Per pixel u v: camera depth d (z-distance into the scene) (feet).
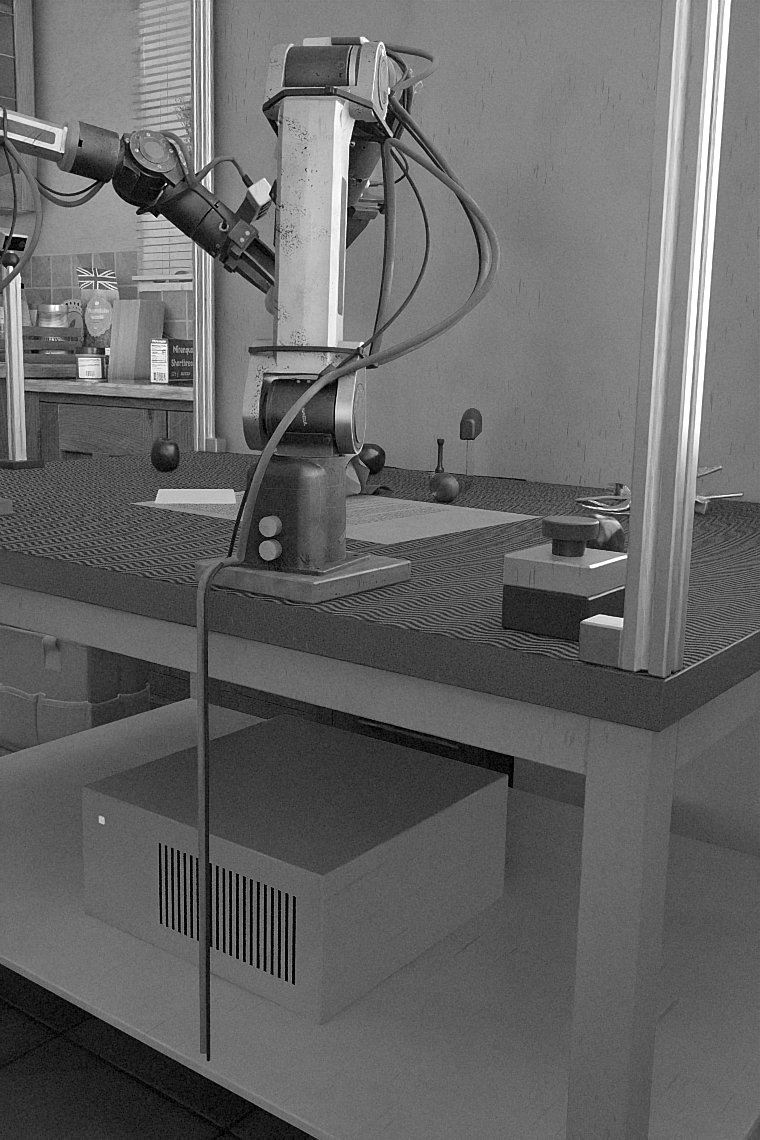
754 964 4.242
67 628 3.460
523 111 5.649
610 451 5.558
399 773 4.622
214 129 6.873
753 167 4.977
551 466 5.755
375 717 2.772
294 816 4.171
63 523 4.097
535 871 4.969
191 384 9.145
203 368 6.990
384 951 4.048
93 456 9.244
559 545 2.621
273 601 2.895
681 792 6.038
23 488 5.078
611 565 2.588
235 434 7.054
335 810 4.234
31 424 9.676
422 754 4.848
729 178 5.040
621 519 4.518
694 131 2.089
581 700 2.386
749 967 4.220
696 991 4.051
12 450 5.929
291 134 2.944
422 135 3.491
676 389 2.173
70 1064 4.791
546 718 2.481
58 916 4.483
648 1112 2.607
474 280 5.907
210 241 4.391
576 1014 2.534
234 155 6.769
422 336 2.949
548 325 5.683
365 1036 3.740
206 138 6.800
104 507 4.531
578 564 2.522
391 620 2.717
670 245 2.166
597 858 2.450
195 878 4.077
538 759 2.507
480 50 5.717
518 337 5.837
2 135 4.064
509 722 2.540
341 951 3.832
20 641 8.419
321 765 4.692
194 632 3.122
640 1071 2.531
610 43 5.288
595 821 2.441
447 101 5.880
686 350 2.154
